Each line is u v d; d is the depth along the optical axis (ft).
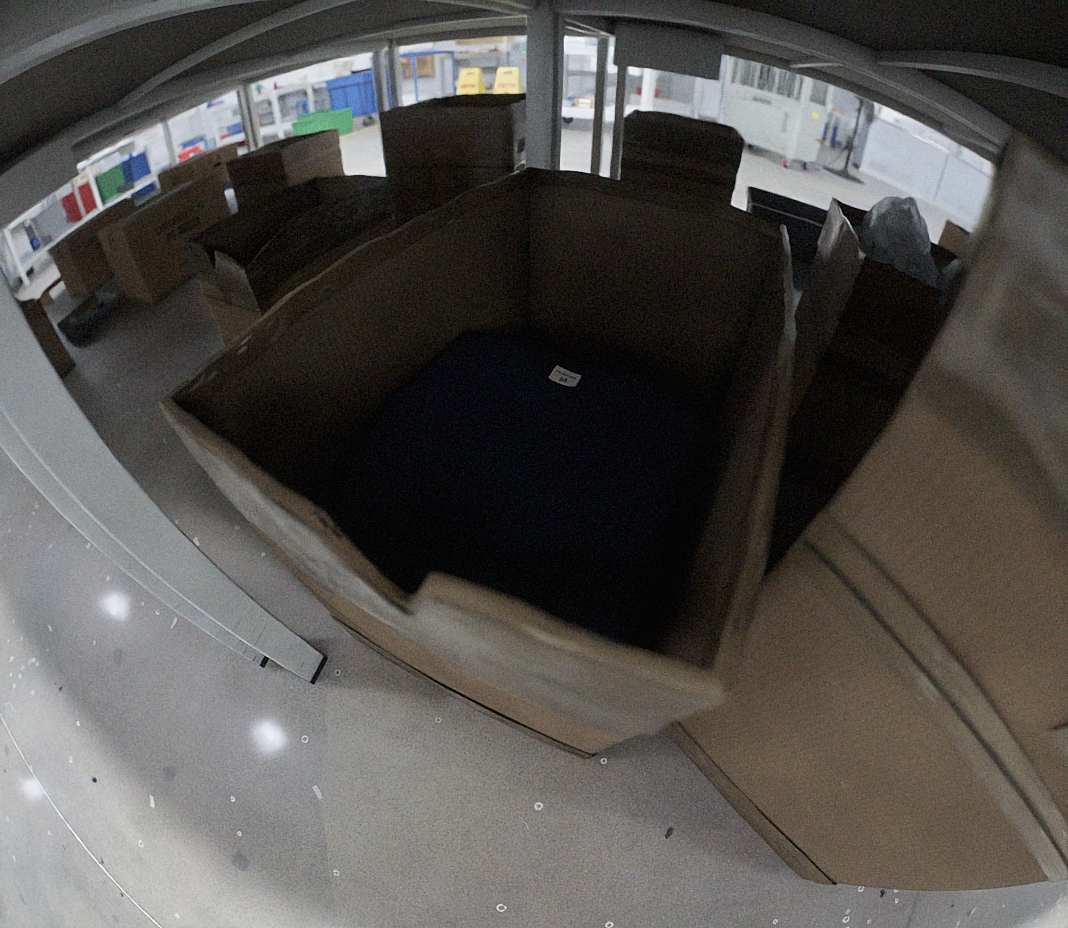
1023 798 0.308
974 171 10.933
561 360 1.868
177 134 17.597
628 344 2.600
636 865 1.415
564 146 9.491
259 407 1.201
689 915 1.208
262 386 1.187
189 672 1.891
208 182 4.701
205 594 1.208
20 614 1.828
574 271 2.410
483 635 0.695
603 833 1.531
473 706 1.771
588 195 2.054
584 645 0.556
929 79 1.501
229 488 0.987
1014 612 0.384
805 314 2.753
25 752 1.167
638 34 3.711
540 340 1.984
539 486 1.420
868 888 1.081
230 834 1.347
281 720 1.807
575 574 1.224
